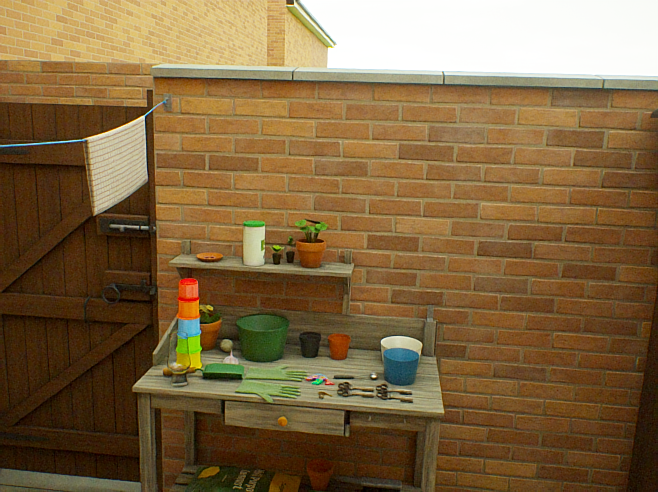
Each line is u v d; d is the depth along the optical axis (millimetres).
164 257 2692
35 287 2850
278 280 2652
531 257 2503
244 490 2481
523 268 2515
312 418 2158
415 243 2548
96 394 2928
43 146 2679
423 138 2456
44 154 2686
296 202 2571
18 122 2695
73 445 2973
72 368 2889
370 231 2561
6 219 2798
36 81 4001
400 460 2757
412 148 2468
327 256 2603
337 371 2403
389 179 2507
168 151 2593
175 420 2849
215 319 2598
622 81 2297
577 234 2461
